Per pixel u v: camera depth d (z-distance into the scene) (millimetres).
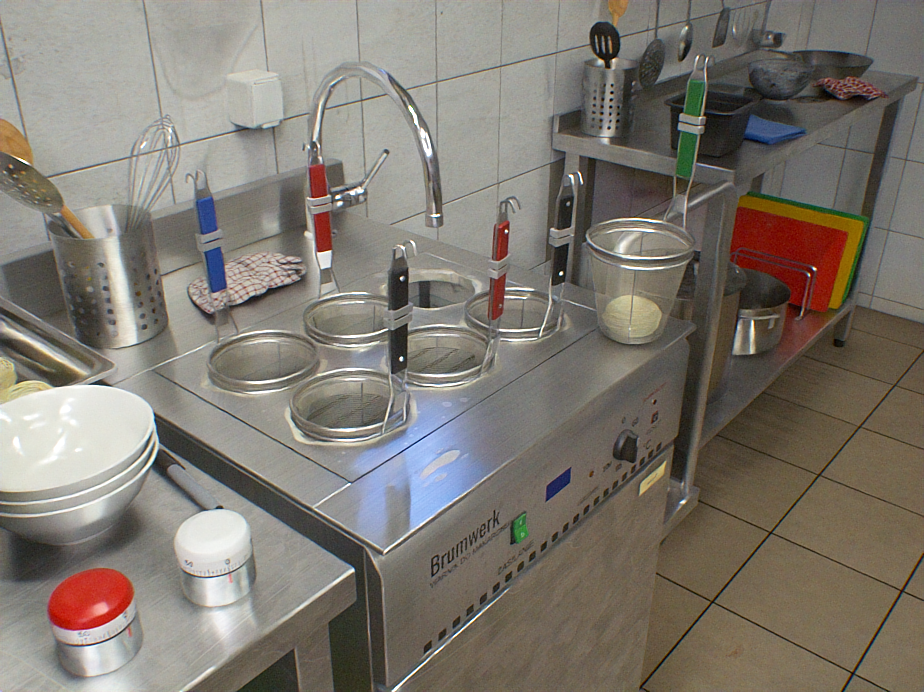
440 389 1070
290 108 1492
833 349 3021
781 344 2666
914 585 2043
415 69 1687
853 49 3013
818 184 3254
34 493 742
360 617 891
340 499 886
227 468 958
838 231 2759
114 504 791
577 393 1063
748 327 2555
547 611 1158
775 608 1977
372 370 1075
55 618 670
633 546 1322
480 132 1893
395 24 1612
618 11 2068
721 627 1927
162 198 1361
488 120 1901
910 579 2060
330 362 1126
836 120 2193
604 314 1197
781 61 2356
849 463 2453
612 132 2025
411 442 973
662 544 2159
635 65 2031
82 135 1234
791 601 1996
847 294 2941
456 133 1835
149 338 1170
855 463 2453
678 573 2072
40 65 1162
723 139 1877
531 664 1173
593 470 1119
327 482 909
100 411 883
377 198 1718
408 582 875
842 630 1922
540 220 2174
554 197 2191
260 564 804
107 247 1089
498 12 1816
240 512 867
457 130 1834
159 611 753
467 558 949
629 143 1993
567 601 1198
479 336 1162
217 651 716
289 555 814
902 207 3097
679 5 2359
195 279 1342
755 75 2272
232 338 1145
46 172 1212
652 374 1171
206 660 708
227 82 1378
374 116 1645
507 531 999
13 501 751
